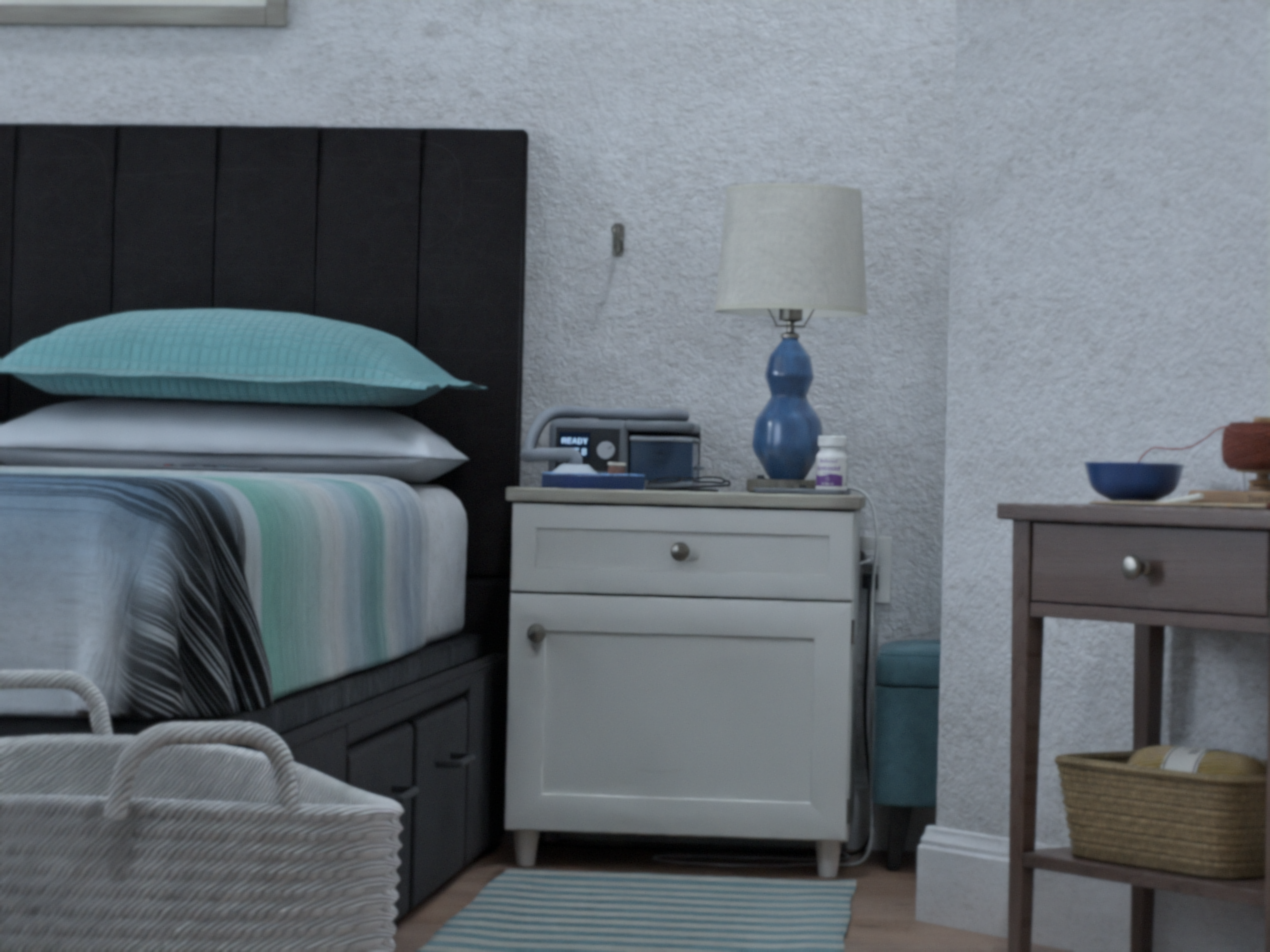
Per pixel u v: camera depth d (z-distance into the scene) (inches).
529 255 210.39
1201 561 143.03
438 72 211.06
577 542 193.14
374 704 158.49
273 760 78.82
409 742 166.22
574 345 210.07
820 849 192.61
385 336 194.41
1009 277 169.90
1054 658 166.40
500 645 207.33
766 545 191.97
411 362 193.56
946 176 207.61
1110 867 147.65
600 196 209.92
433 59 211.10
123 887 78.21
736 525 191.88
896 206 207.93
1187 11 159.35
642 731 192.70
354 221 208.24
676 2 209.45
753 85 208.92
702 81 209.26
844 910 175.50
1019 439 168.99
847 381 208.22
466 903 176.74
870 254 208.10
